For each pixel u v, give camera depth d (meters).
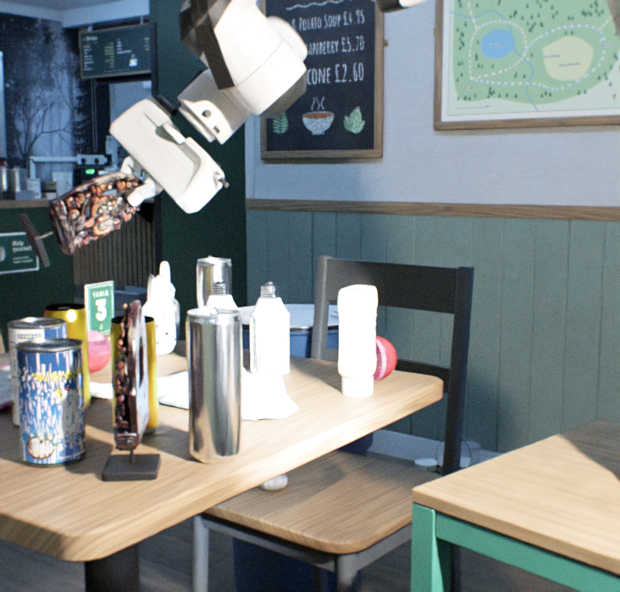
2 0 7.421
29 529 0.771
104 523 0.763
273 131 3.441
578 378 2.830
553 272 2.839
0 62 6.669
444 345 3.108
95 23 7.738
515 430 2.982
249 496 1.637
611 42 2.640
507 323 2.955
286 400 1.111
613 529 0.856
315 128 3.321
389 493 1.651
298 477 1.738
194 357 0.902
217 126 1.197
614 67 2.643
